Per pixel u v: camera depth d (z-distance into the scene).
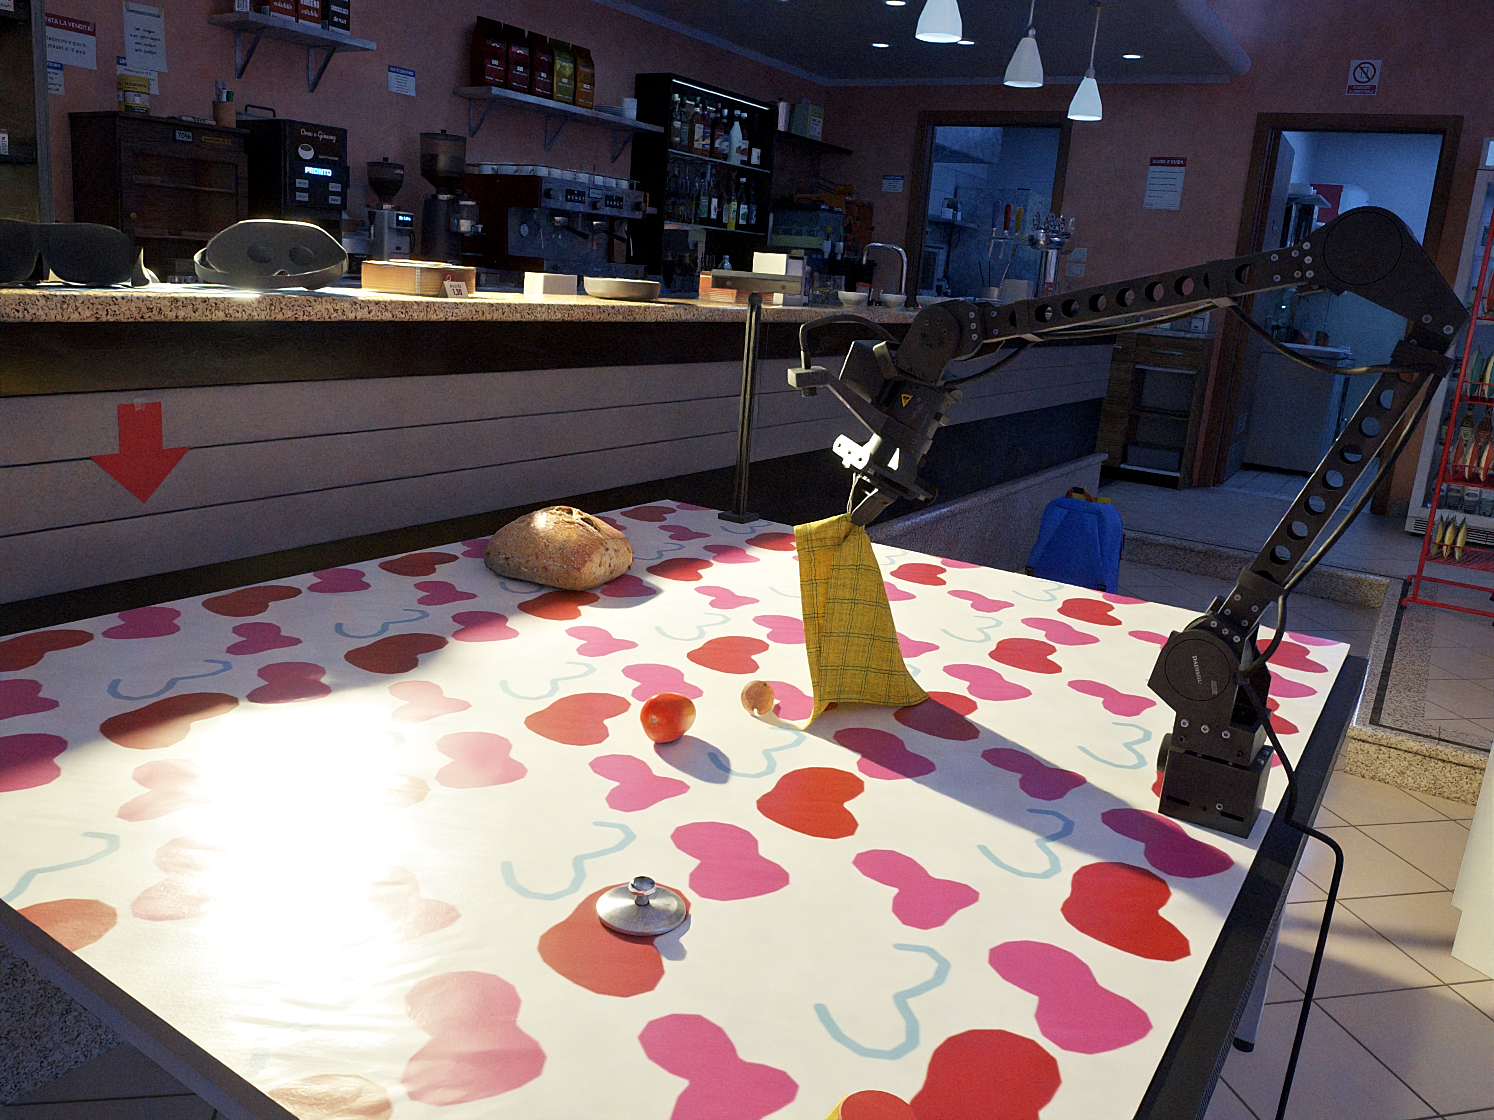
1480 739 2.975
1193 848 1.034
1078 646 1.609
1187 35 5.517
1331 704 1.456
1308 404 7.487
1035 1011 0.781
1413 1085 1.804
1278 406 7.587
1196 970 0.843
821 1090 0.689
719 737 1.202
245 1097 0.661
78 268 1.553
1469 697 3.310
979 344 1.146
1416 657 3.671
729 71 6.744
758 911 0.880
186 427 1.604
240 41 4.136
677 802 1.049
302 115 4.420
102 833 0.911
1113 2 5.025
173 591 1.650
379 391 1.884
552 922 0.843
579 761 1.118
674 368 2.577
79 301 1.415
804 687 1.367
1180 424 6.817
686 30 6.301
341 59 4.518
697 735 1.202
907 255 7.580
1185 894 0.952
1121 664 1.544
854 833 1.016
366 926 0.818
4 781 0.980
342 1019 0.717
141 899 0.826
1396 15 5.910
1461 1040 1.927
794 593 1.764
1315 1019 1.963
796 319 2.931
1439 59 5.841
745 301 3.175
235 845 0.911
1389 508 6.312
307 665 1.310
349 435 1.849
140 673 1.245
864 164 7.650
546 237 5.192
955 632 1.630
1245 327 6.702
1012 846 1.014
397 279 1.984
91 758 1.037
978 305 1.200
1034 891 0.940
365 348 1.831
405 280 1.978
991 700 1.371
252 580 1.761
